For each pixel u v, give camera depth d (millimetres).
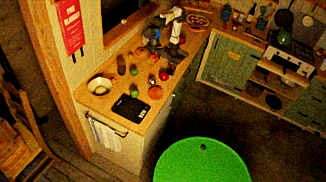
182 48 1874
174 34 1573
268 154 2298
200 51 2264
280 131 2540
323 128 2385
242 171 1205
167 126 2382
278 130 2546
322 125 2363
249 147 2332
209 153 1261
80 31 1054
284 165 2224
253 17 2448
